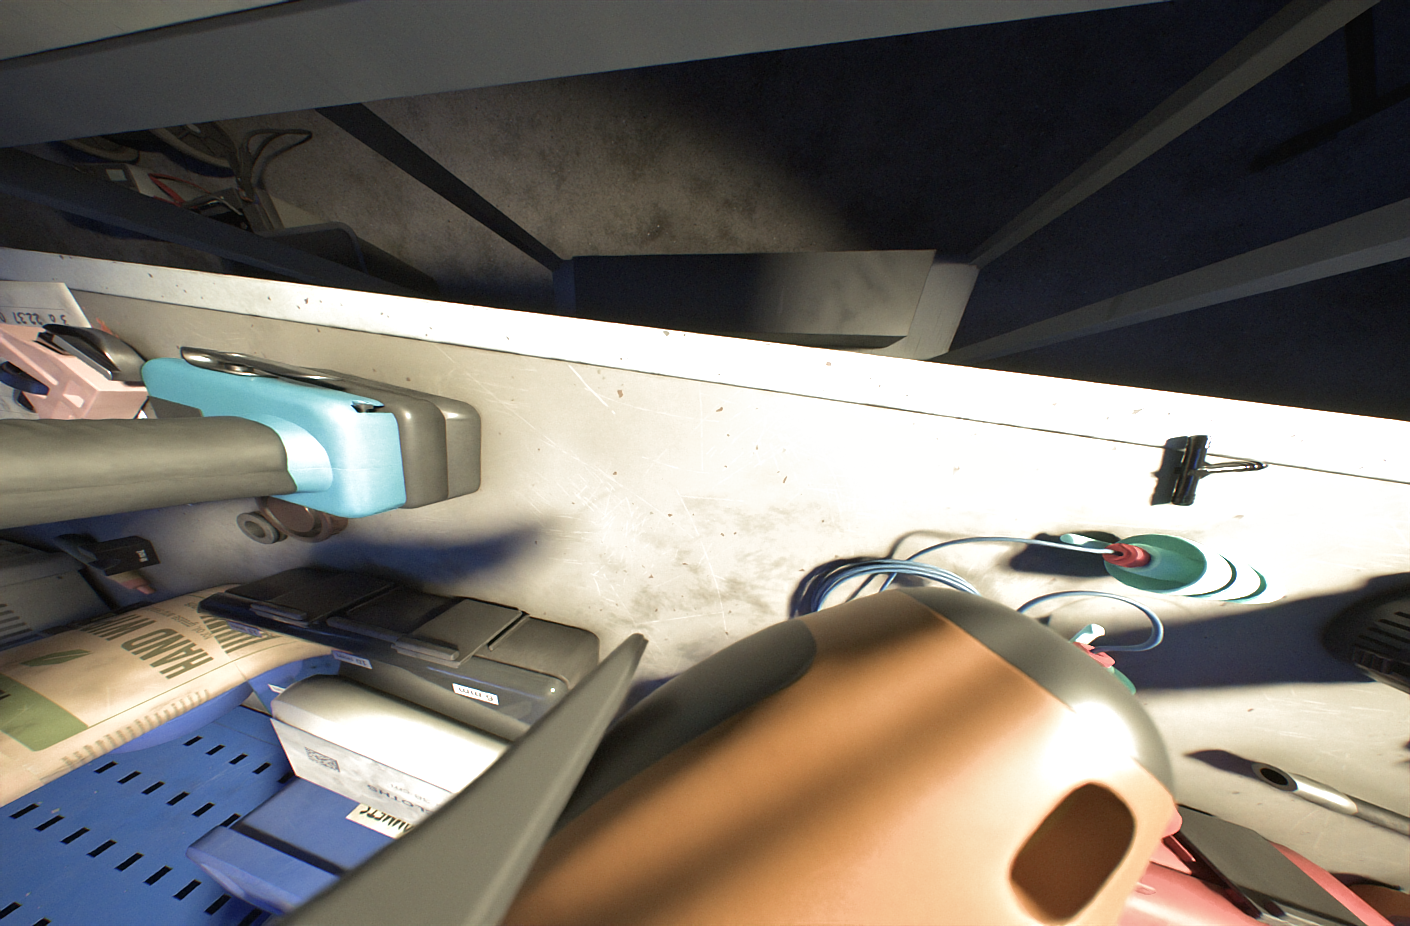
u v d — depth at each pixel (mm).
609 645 210
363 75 121
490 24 102
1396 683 109
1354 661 113
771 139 728
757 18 95
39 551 324
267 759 351
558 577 195
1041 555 131
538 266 936
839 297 564
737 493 148
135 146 1034
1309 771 145
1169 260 676
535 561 193
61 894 251
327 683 178
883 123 682
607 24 100
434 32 105
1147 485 114
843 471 134
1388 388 685
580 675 182
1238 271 232
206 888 264
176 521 260
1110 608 134
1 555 311
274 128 934
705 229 819
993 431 117
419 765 157
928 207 719
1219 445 106
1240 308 683
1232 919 124
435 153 875
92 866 266
